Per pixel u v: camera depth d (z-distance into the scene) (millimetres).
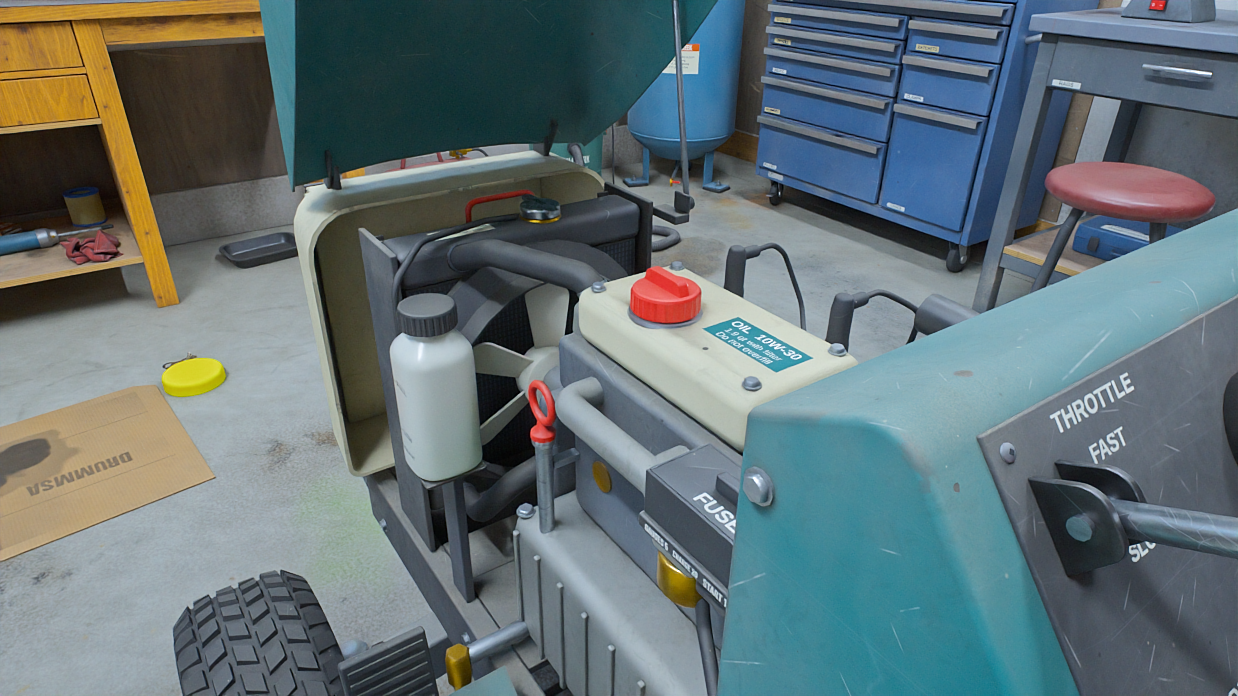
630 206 994
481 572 994
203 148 2912
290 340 2312
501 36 1008
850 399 244
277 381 2106
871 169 2892
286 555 1530
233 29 2305
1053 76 2106
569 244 947
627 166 4015
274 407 1994
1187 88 1863
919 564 219
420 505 998
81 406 1980
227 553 1533
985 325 307
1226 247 345
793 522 261
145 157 2817
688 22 937
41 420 1923
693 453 452
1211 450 273
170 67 2750
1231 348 296
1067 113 2735
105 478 1727
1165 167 2539
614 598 723
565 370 742
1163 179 1707
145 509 1644
